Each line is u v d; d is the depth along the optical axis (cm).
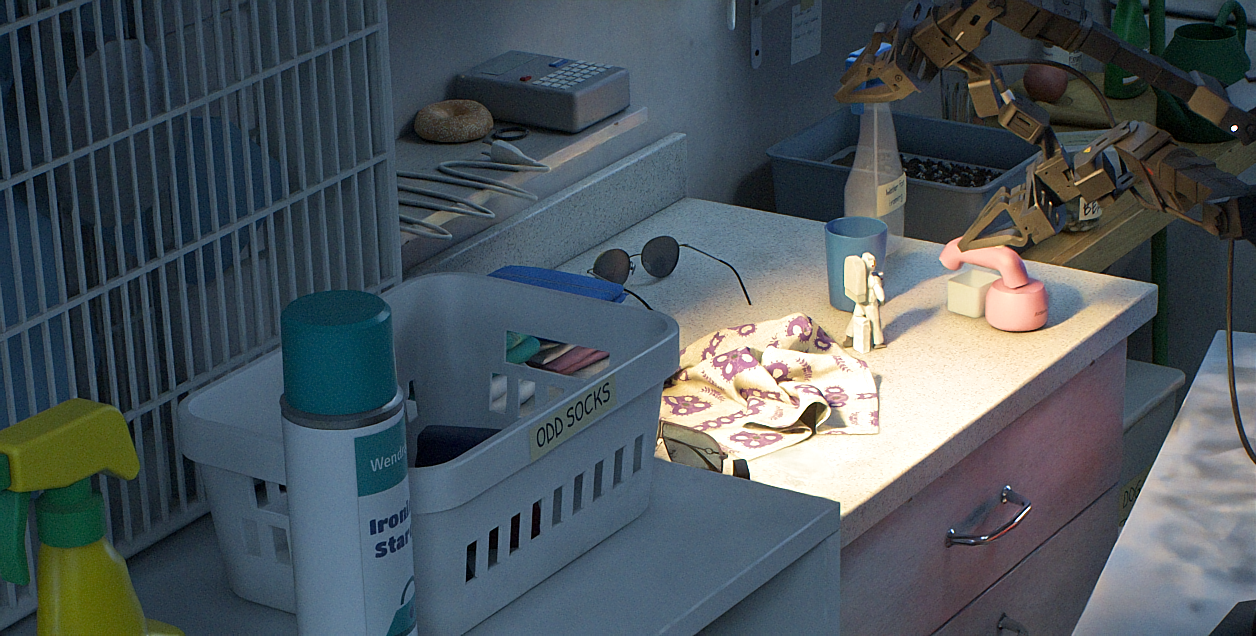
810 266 373.3
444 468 179.9
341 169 209.3
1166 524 334.2
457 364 209.0
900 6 436.3
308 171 211.0
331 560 172.2
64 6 178.7
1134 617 315.6
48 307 191.8
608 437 194.6
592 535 196.9
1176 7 480.5
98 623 151.0
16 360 191.6
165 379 195.7
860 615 326.2
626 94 353.0
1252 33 475.4
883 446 326.5
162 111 187.8
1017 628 352.8
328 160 209.6
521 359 335.7
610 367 192.0
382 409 169.4
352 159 203.8
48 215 187.0
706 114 401.1
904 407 335.2
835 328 355.7
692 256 378.0
